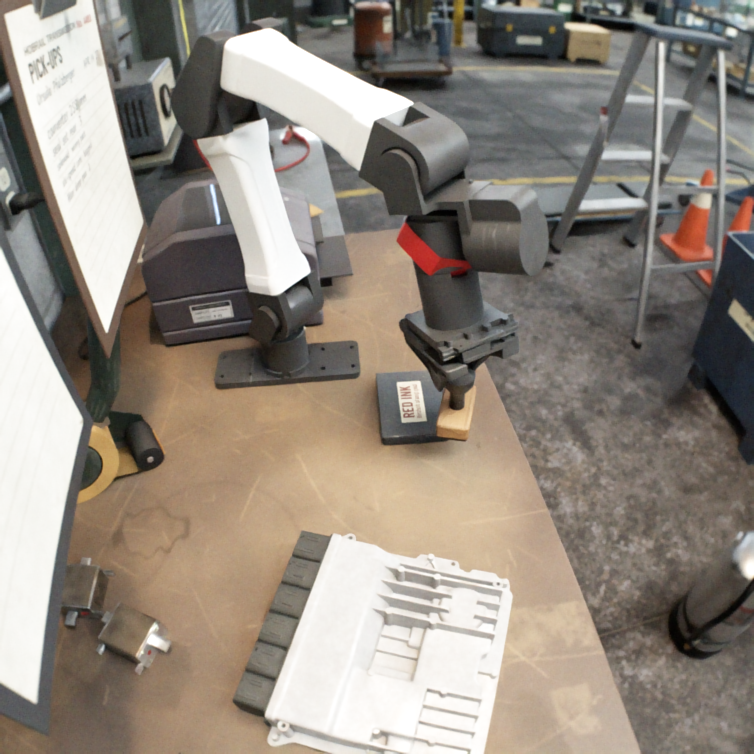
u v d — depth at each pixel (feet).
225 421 2.370
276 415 2.389
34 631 0.821
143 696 1.542
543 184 10.730
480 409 2.390
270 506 2.065
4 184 2.170
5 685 0.691
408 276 3.105
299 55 1.515
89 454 1.959
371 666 1.588
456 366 1.673
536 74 17.579
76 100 1.267
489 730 1.477
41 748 1.381
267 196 1.969
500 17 18.120
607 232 9.359
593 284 8.197
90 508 2.050
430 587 1.774
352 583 1.698
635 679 4.175
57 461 1.051
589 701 1.516
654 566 4.930
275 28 1.610
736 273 5.421
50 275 2.991
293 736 1.453
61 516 1.026
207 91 1.605
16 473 0.876
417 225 1.543
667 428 6.148
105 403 1.920
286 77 1.488
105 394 1.899
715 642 3.965
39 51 1.019
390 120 1.456
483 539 1.949
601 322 7.540
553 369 6.883
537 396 6.561
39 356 1.027
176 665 1.624
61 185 1.180
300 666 1.508
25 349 0.968
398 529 1.989
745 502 5.359
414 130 1.401
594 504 5.471
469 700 1.479
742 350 5.560
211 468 2.193
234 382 2.487
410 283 3.056
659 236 9.320
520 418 6.323
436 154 1.401
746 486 5.505
